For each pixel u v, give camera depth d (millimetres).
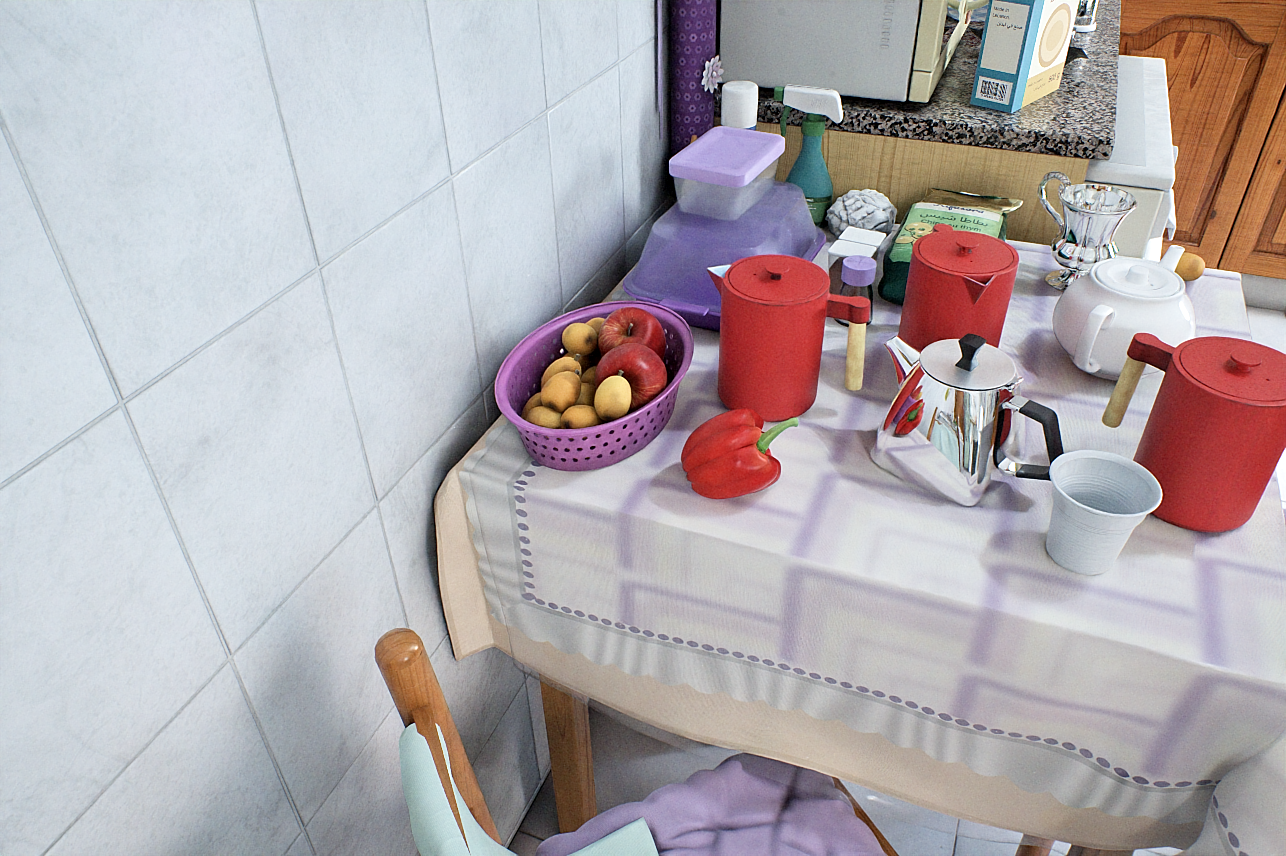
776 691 987
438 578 1059
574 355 1061
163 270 624
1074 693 826
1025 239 1396
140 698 685
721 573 912
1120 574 840
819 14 1351
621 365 953
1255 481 837
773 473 895
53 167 538
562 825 1411
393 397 902
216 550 725
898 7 1307
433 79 853
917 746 948
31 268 539
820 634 909
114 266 589
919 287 1018
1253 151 2417
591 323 1071
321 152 739
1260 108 2359
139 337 617
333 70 732
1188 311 1030
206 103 627
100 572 628
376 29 768
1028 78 1359
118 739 674
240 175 667
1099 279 1048
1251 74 2334
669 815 942
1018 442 926
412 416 939
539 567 1007
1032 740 889
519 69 987
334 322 798
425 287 912
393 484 935
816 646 922
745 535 890
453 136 901
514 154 1015
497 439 1017
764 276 982
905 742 953
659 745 1582
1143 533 881
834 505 921
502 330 1075
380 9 767
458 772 783
